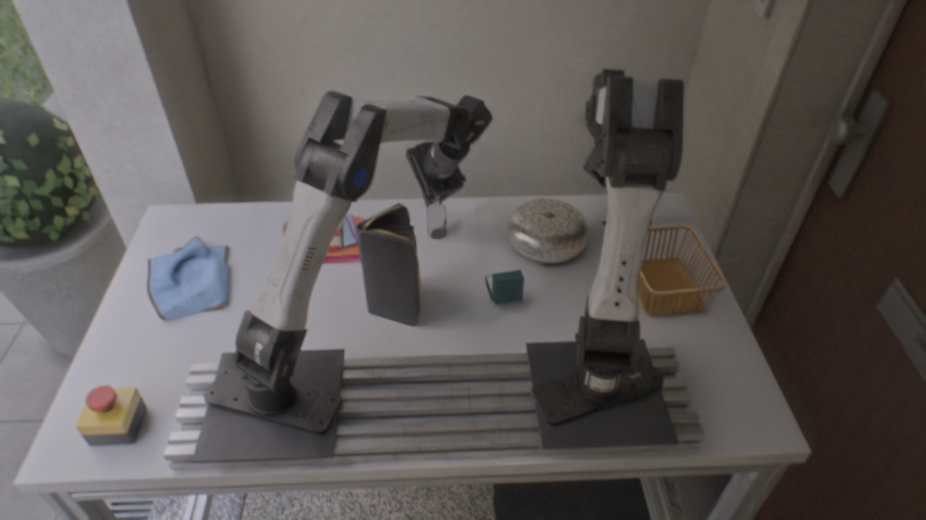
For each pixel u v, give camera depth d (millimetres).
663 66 1620
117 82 1280
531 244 1231
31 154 1664
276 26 1517
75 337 2037
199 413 969
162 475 939
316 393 977
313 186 880
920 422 1087
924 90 1063
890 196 1148
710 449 975
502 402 986
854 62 1177
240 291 1211
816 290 1379
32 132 1674
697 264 1201
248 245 1306
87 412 953
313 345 1117
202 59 1552
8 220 1640
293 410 954
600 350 923
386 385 1038
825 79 1199
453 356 1050
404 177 1823
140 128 1352
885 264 1164
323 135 859
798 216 1405
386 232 1027
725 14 1437
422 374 1023
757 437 990
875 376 1197
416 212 1386
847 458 1285
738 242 1470
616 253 846
